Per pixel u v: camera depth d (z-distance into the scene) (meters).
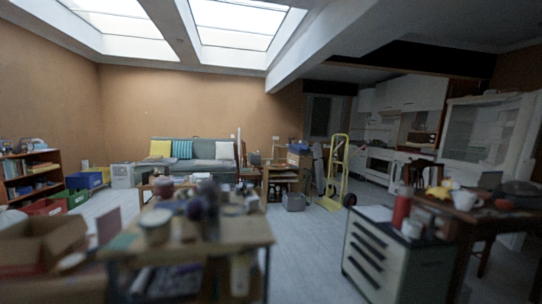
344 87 4.180
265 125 4.109
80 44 2.700
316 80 4.120
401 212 1.030
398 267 0.946
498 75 2.344
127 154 3.712
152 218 0.665
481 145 2.413
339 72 3.556
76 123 2.915
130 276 0.965
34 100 2.274
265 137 4.158
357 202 2.812
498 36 2.031
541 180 2.014
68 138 2.771
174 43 2.539
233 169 3.214
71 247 0.910
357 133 4.557
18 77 2.097
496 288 1.338
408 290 0.942
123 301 0.678
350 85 4.192
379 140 3.944
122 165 2.897
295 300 1.184
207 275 0.880
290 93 4.080
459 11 1.640
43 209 1.882
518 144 1.567
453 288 1.053
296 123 4.229
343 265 1.384
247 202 0.912
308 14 1.764
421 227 0.944
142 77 3.517
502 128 1.881
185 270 0.830
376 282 1.077
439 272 0.959
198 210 0.775
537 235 2.029
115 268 0.631
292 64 2.332
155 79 3.562
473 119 2.483
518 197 1.096
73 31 2.462
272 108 4.068
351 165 4.306
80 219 0.956
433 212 1.028
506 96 1.885
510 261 1.630
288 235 1.889
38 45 2.314
